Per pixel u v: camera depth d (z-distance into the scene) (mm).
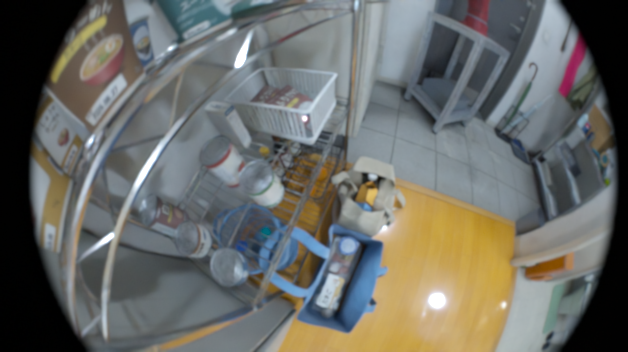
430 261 630
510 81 629
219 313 252
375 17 378
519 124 819
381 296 580
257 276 644
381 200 680
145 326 73
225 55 358
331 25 373
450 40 798
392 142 972
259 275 646
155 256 275
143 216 217
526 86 507
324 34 408
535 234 397
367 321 527
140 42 72
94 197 103
